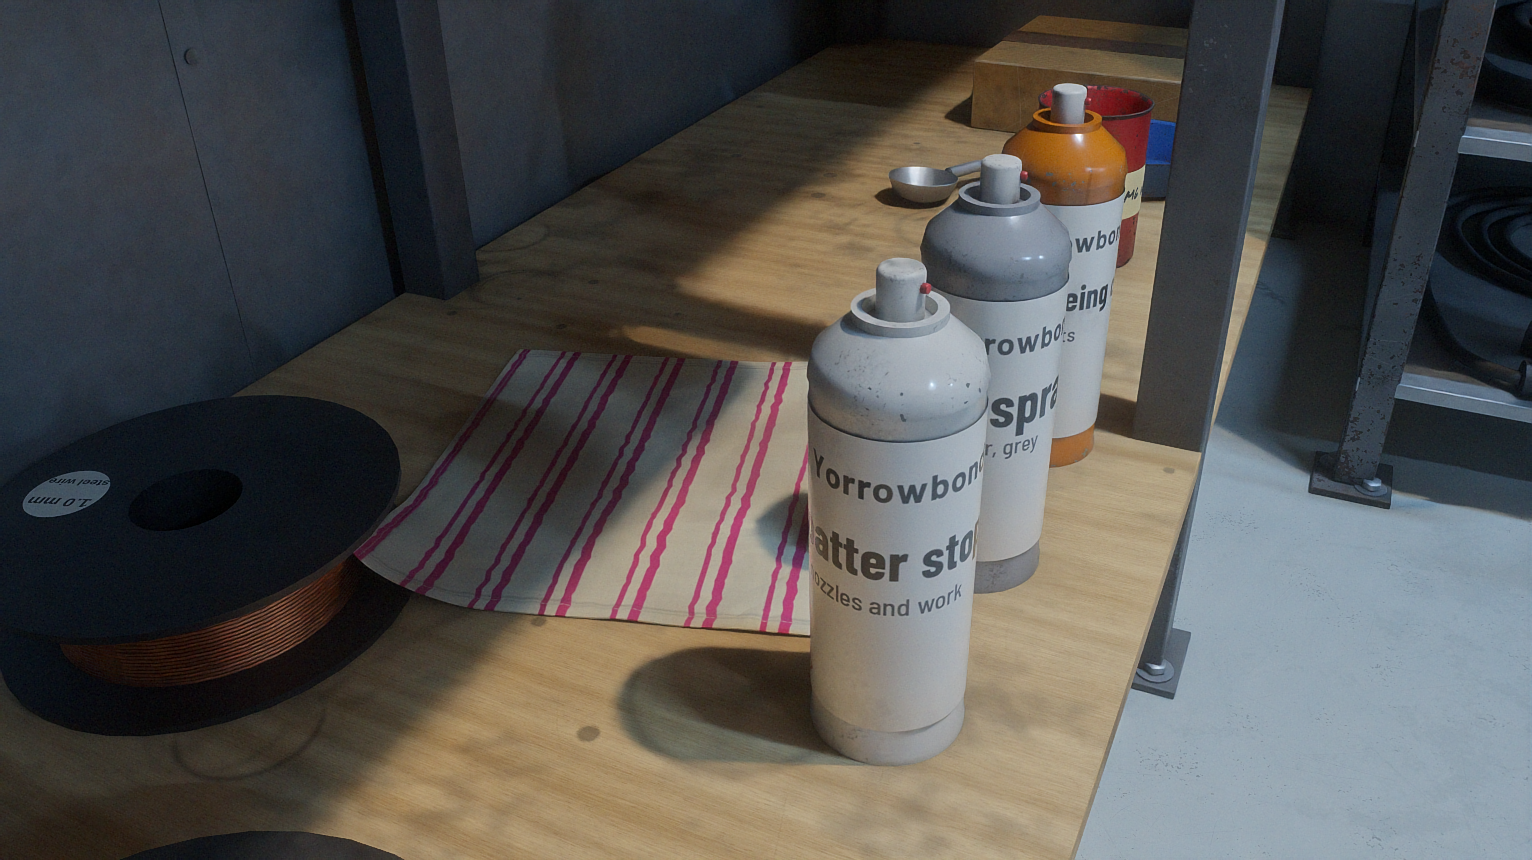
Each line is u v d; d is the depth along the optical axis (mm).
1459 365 908
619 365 781
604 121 1123
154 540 533
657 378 764
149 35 677
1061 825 454
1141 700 752
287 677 529
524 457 688
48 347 661
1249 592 839
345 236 854
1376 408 901
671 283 893
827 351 414
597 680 530
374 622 561
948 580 441
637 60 1153
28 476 582
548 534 622
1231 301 647
